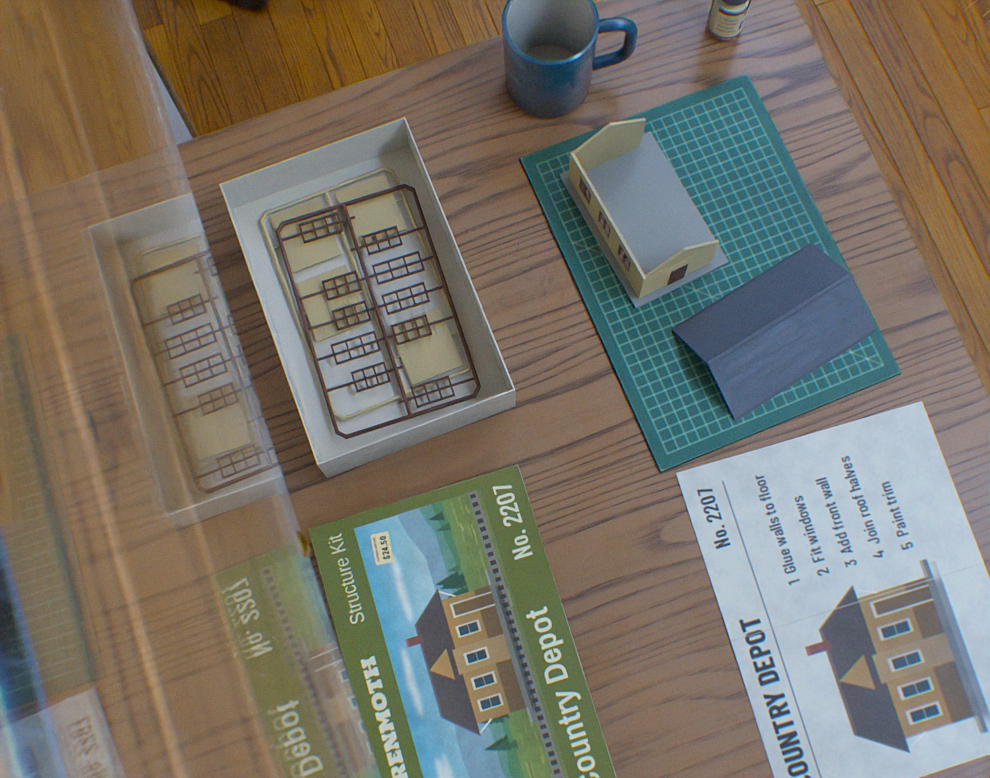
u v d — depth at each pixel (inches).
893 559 36.51
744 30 41.14
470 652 34.70
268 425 37.94
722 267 38.86
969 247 71.01
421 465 37.54
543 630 34.82
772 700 35.57
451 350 38.22
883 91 73.65
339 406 38.00
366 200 39.53
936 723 35.32
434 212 39.58
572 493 37.24
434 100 40.65
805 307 37.42
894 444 37.43
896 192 71.96
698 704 35.61
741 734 35.38
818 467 37.29
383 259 39.20
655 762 35.23
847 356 38.06
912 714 35.40
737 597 36.32
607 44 41.08
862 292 38.70
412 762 33.98
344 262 39.20
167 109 57.08
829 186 39.64
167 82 59.47
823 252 38.56
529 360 38.32
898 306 38.57
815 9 75.16
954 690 35.54
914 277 38.80
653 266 38.78
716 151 39.89
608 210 39.29
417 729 34.20
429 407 37.94
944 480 37.11
